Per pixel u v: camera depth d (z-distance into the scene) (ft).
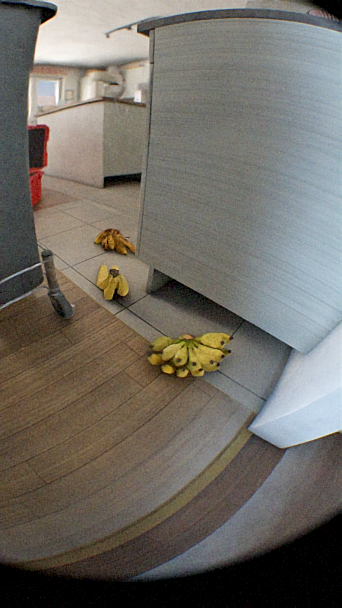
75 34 4.944
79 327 1.953
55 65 9.112
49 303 2.195
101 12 3.075
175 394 1.399
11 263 1.505
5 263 1.464
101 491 0.726
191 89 1.017
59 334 1.869
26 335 1.826
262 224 1.183
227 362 1.619
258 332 1.880
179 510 0.556
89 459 0.945
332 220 0.813
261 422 0.970
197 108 1.083
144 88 8.699
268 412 1.016
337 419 0.487
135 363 1.649
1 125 0.919
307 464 0.594
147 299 2.301
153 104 1.282
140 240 2.123
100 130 4.989
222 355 1.377
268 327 1.409
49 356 1.662
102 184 5.972
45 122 6.581
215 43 0.652
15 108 0.910
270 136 0.869
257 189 1.106
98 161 5.627
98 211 4.439
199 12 0.479
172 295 2.361
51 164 7.502
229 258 1.477
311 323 1.108
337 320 0.936
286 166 0.896
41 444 1.004
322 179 0.763
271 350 1.674
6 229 1.341
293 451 0.763
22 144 1.105
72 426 1.159
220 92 0.905
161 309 2.180
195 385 1.456
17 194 1.277
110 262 2.866
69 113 5.467
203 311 2.156
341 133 0.530
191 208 1.539
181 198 1.562
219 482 0.716
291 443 0.750
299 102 0.607
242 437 1.003
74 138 5.879
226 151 1.127
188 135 1.251
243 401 1.279
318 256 0.959
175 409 1.289
